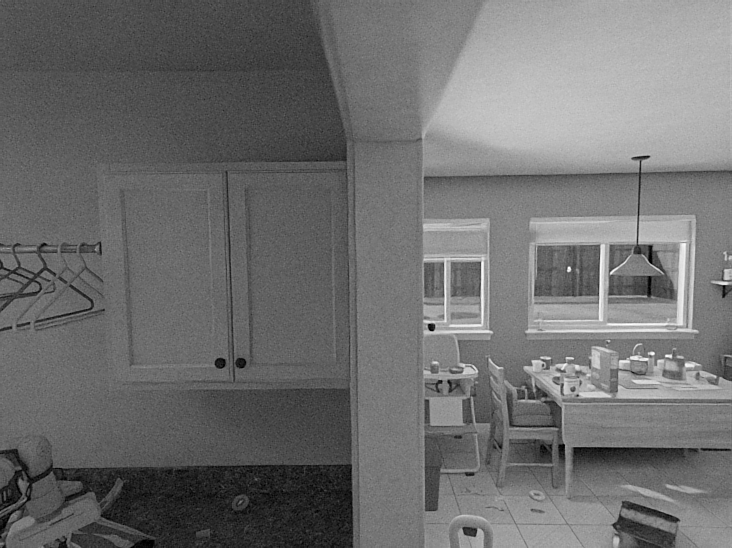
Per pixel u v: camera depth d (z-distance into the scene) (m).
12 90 1.618
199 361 1.356
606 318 4.381
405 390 0.912
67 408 1.701
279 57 1.490
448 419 3.699
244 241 1.320
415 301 0.899
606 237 4.277
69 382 1.694
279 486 1.692
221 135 1.618
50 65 1.556
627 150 3.146
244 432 1.699
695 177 4.195
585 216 4.245
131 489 1.701
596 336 4.305
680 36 1.395
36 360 1.689
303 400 1.686
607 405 3.115
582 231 4.266
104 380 1.691
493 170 3.922
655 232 4.261
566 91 1.873
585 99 1.985
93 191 1.640
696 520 3.029
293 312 1.341
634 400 3.140
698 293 4.273
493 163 3.568
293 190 1.314
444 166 3.674
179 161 1.627
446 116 2.209
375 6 0.377
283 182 1.305
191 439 1.703
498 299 4.305
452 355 4.030
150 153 1.627
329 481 1.688
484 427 4.387
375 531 0.935
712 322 4.292
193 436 1.703
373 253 0.893
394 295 0.898
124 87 1.611
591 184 4.213
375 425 0.919
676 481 3.506
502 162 3.529
